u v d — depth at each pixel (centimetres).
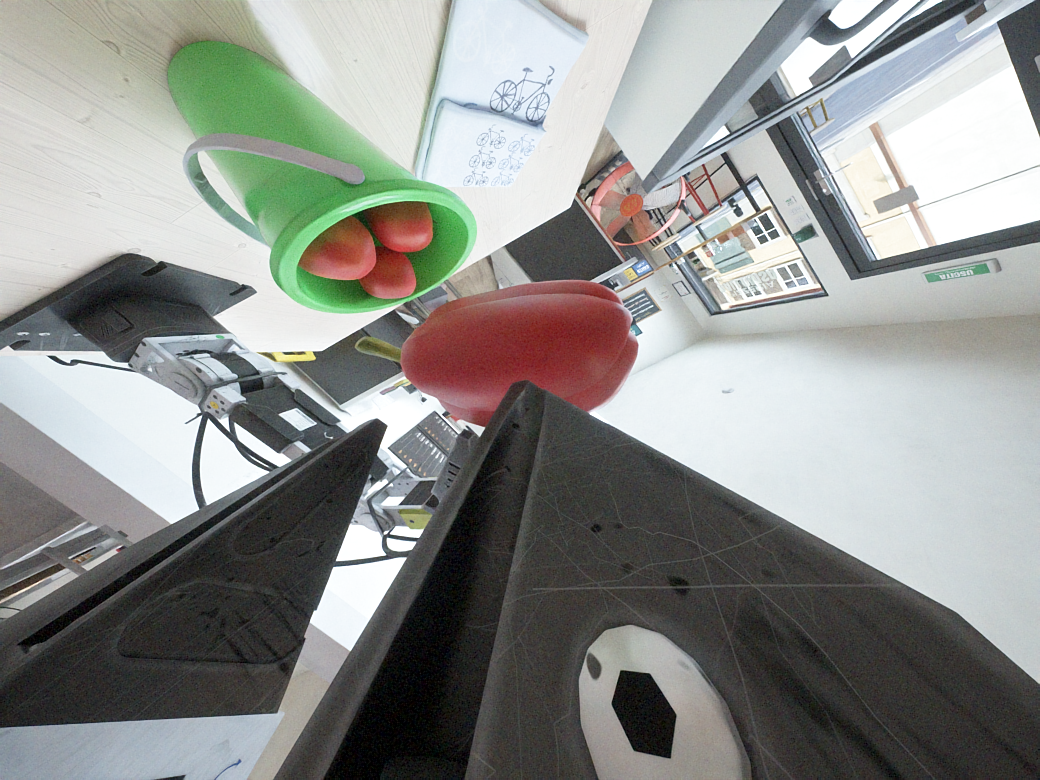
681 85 32.7
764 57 25.8
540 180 48.0
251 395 30.4
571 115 36.5
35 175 17.2
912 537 104.9
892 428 149.3
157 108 17.2
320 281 23.6
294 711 171.1
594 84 33.4
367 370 131.7
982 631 79.0
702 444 214.1
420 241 22.8
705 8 26.6
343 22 17.7
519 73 26.4
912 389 166.0
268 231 16.4
